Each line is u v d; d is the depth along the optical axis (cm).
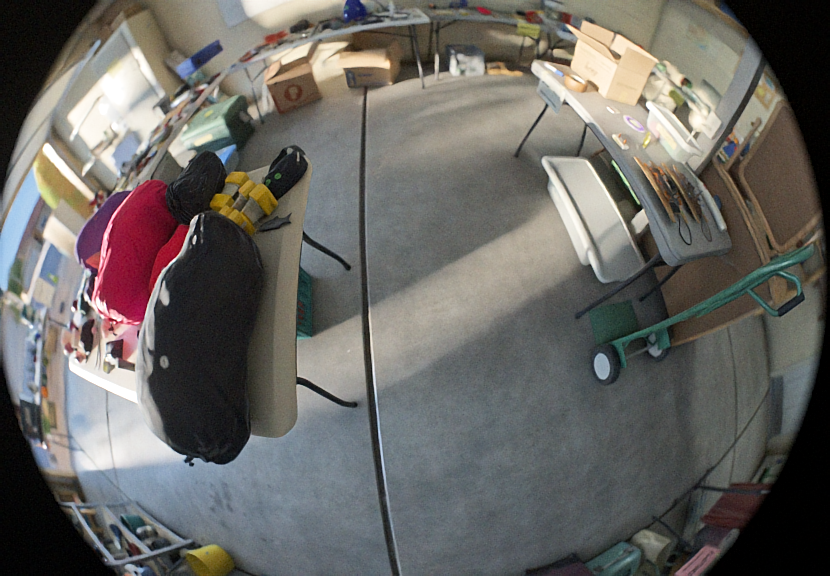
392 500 89.4
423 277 130.9
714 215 50.6
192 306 31.4
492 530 78.3
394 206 149.6
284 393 43.9
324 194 158.3
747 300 42.5
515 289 124.9
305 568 69.1
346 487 92.6
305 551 74.9
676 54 109.8
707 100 95.9
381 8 160.8
